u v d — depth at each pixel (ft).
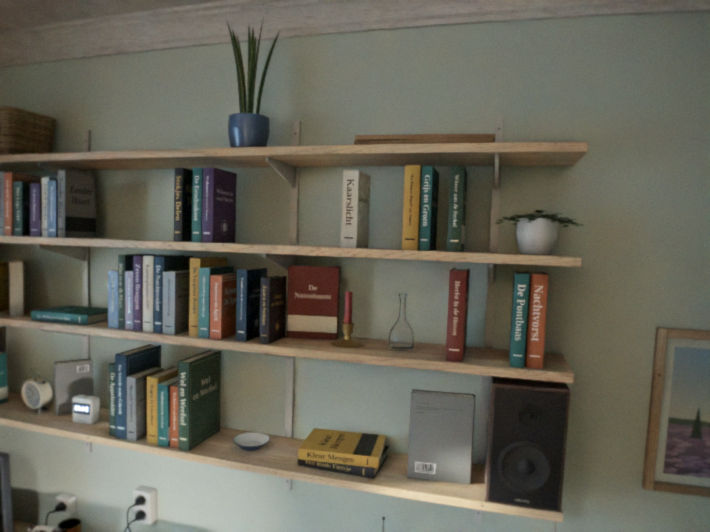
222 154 4.585
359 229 4.440
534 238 4.083
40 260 6.223
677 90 4.254
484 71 4.681
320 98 5.125
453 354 4.178
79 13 5.348
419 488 4.329
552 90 4.531
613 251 4.467
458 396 4.389
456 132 4.782
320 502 5.368
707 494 4.284
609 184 4.446
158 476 5.916
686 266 4.312
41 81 6.080
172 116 5.600
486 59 4.670
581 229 4.530
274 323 4.741
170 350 5.770
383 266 5.044
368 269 5.087
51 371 6.273
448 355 4.196
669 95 4.273
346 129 5.070
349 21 4.911
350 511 5.281
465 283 4.133
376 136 4.198
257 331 4.932
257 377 5.487
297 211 5.227
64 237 5.209
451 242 4.142
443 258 4.100
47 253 6.187
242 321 4.704
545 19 4.511
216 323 4.765
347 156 4.419
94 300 6.026
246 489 5.603
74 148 5.990
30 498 6.504
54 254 6.157
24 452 6.483
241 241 5.450
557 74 4.511
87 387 5.854
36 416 5.630
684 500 4.408
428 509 5.053
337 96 5.076
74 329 5.154
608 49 4.384
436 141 4.087
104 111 5.845
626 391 4.498
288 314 4.938
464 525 4.962
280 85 5.234
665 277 4.363
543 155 4.010
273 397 5.449
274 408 5.453
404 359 4.233
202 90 5.482
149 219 5.752
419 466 4.491
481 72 4.689
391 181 4.976
